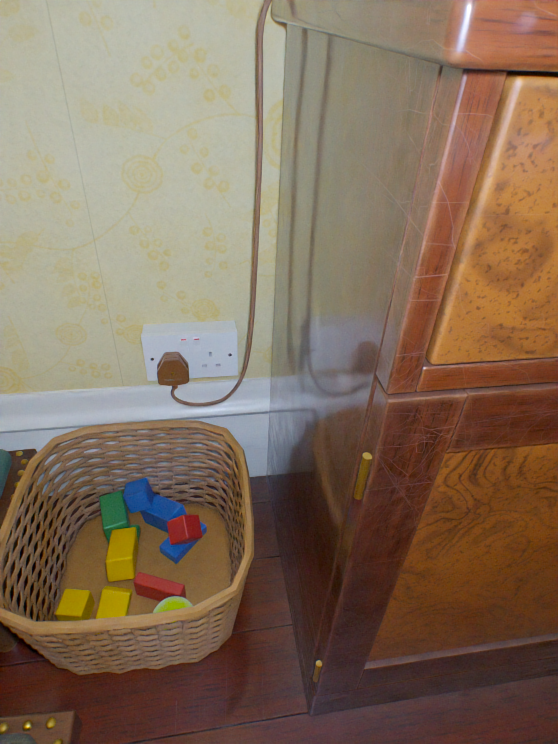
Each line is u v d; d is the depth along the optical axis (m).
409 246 0.254
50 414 0.814
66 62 0.535
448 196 0.226
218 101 0.581
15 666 0.691
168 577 0.797
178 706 0.660
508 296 0.265
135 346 0.776
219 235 0.683
